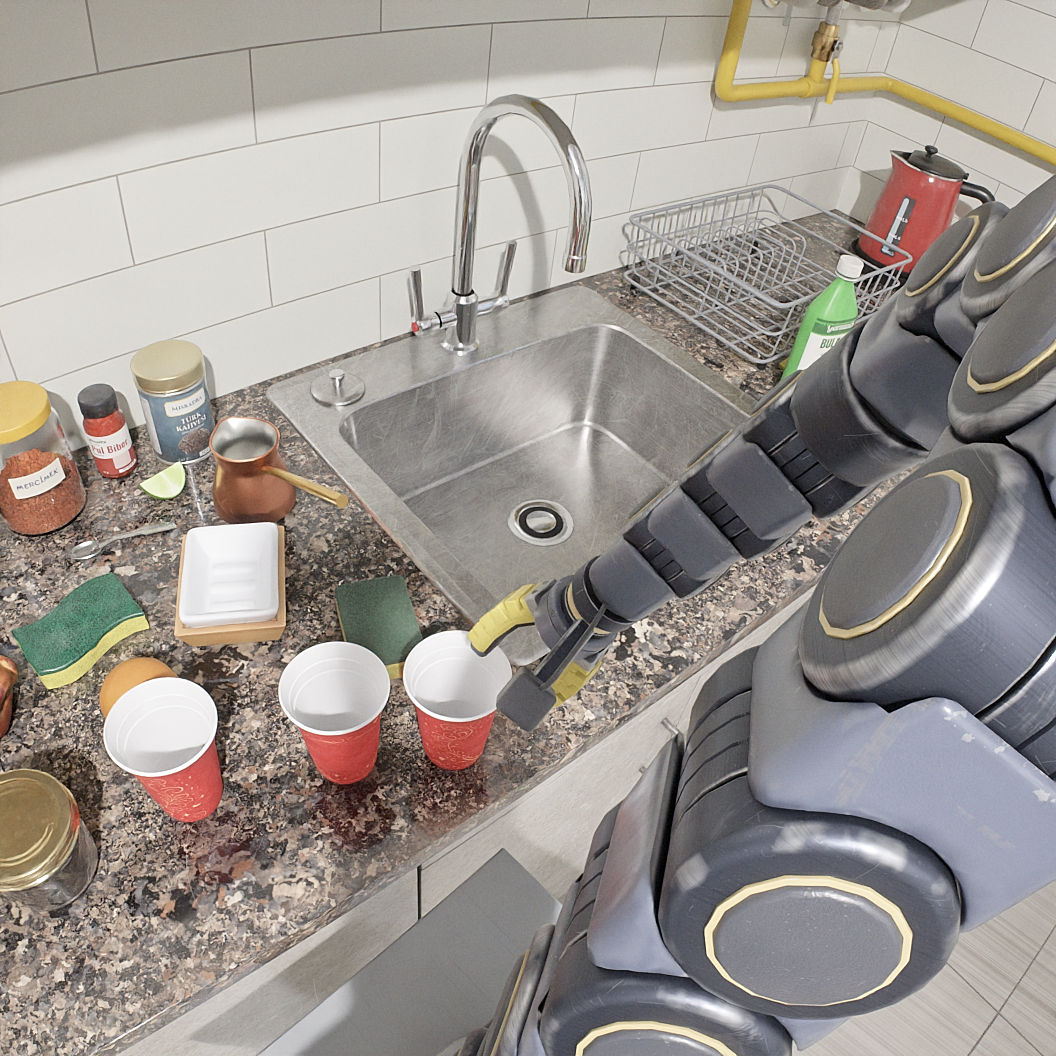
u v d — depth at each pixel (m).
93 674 0.674
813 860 0.126
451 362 1.049
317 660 0.599
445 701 0.664
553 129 0.760
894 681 0.117
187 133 0.729
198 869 0.569
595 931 0.164
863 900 0.125
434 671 0.631
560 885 1.252
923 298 0.223
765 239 1.400
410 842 0.605
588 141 1.072
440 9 0.807
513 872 0.635
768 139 1.320
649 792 0.180
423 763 0.654
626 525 0.421
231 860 0.577
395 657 0.685
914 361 0.239
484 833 0.810
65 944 0.515
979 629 0.109
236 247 0.847
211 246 0.826
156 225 0.770
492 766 0.658
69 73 0.622
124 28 0.626
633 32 0.990
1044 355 0.127
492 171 1.004
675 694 0.939
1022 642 0.109
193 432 0.846
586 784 0.940
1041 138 1.229
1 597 0.718
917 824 0.123
